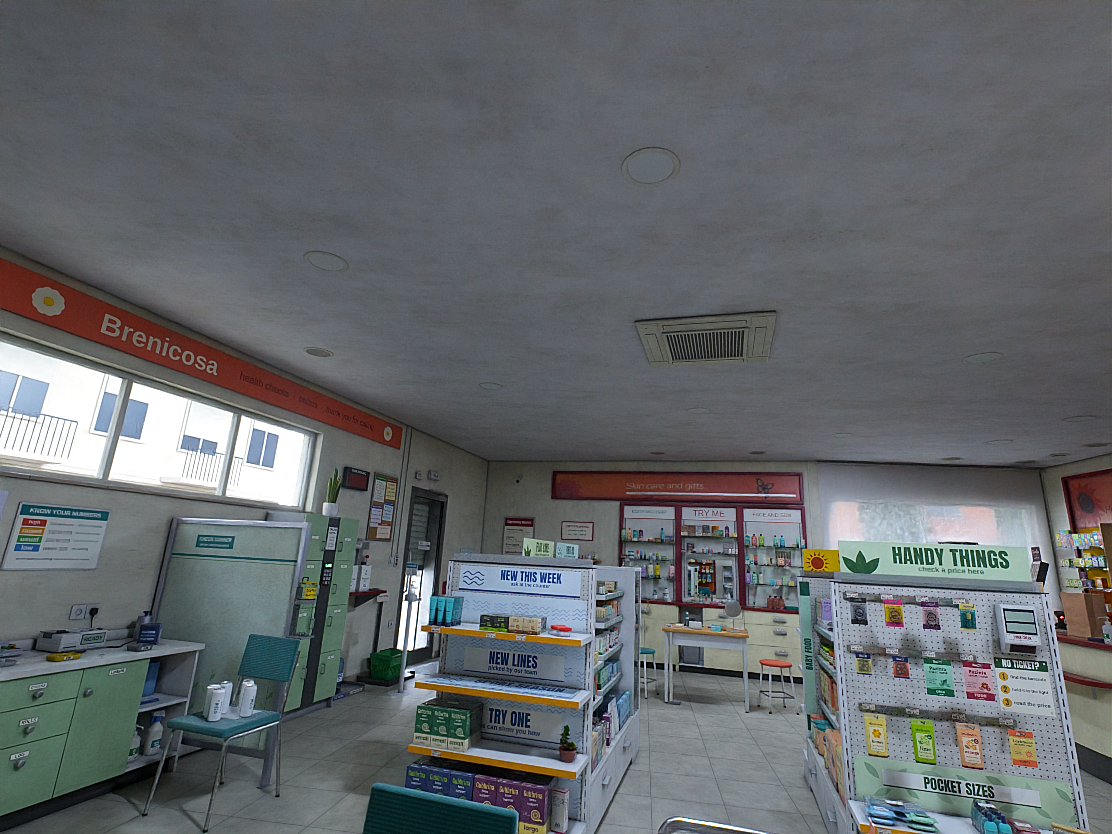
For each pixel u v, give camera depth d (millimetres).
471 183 2463
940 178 2285
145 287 3656
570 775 2640
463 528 8767
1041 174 2234
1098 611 4666
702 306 3524
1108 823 3492
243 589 3832
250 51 1857
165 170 2480
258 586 3805
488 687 2900
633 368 4721
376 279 3387
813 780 3587
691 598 8243
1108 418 5453
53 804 2958
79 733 3028
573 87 1934
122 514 3825
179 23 1769
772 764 4239
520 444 8194
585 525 8974
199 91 2033
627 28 1710
